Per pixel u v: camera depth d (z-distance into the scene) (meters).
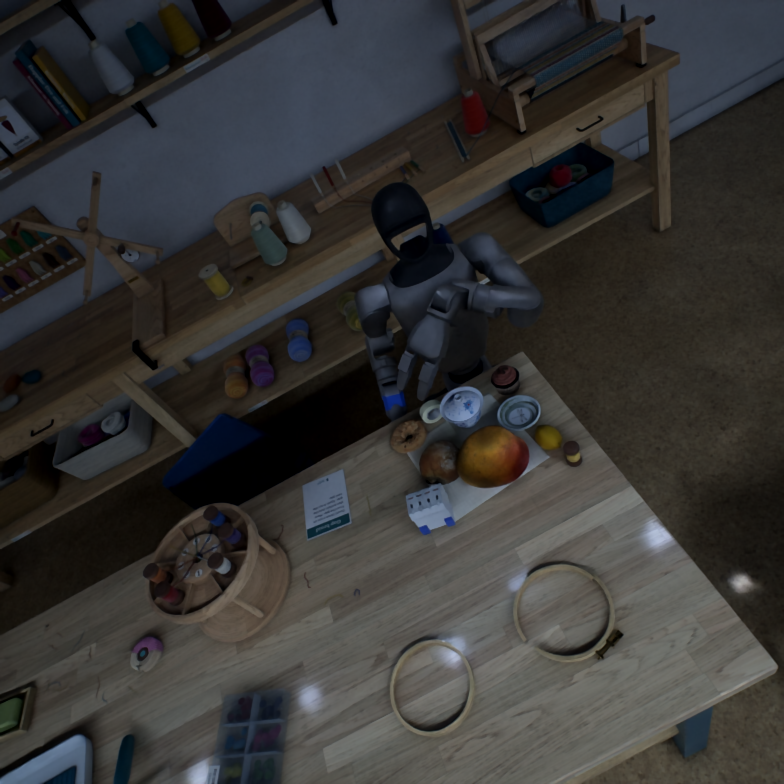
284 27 2.216
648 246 2.674
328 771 0.945
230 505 1.172
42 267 2.472
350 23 2.280
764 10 2.826
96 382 2.203
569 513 1.073
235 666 1.126
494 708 0.914
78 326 2.525
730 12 2.775
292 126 2.455
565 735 0.857
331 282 3.009
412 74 2.479
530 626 0.972
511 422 1.240
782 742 1.422
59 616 1.378
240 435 2.394
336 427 2.676
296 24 2.222
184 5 2.072
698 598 0.907
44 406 2.197
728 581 1.687
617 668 0.887
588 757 0.830
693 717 1.131
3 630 2.638
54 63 2.000
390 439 1.348
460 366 1.431
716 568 1.721
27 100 2.099
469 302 1.176
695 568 0.936
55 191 2.318
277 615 1.163
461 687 0.952
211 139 2.384
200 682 1.132
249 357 2.706
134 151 2.319
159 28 2.091
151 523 2.724
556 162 2.756
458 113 2.475
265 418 2.900
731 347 2.176
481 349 1.412
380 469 1.303
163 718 1.112
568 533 1.050
